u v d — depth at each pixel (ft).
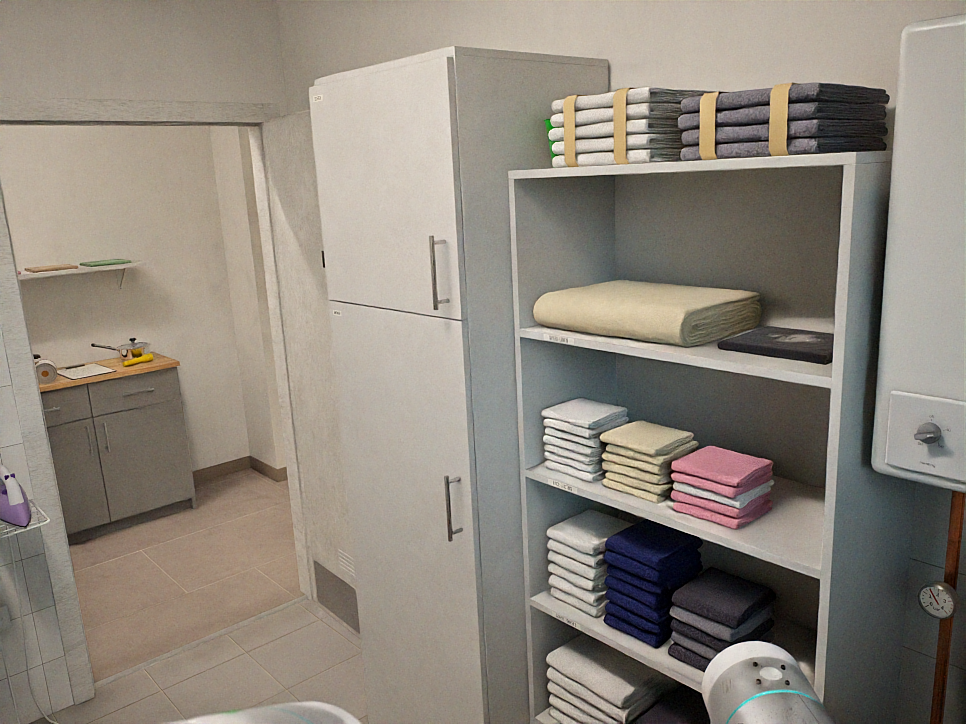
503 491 6.188
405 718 7.404
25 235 13.696
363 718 8.965
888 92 4.827
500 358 5.959
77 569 12.873
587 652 6.561
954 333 3.877
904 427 4.117
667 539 5.795
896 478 4.869
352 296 6.683
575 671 6.357
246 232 15.181
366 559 7.380
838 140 4.333
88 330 14.589
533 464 6.261
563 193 6.045
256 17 9.724
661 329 5.055
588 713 6.320
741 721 2.715
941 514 5.069
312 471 10.661
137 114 8.941
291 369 10.692
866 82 4.910
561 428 5.960
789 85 4.180
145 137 14.762
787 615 5.985
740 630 5.233
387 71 5.742
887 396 4.177
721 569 6.361
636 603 5.758
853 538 4.560
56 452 13.250
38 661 9.124
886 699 5.328
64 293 14.234
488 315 5.816
